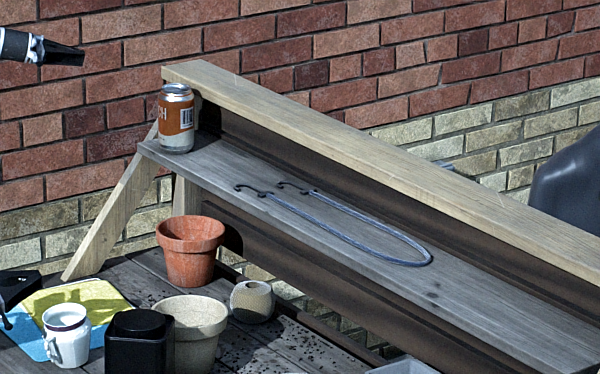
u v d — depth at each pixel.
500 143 5.070
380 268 2.764
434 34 4.773
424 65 4.796
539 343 2.530
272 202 3.015
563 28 5.075
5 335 3.072
